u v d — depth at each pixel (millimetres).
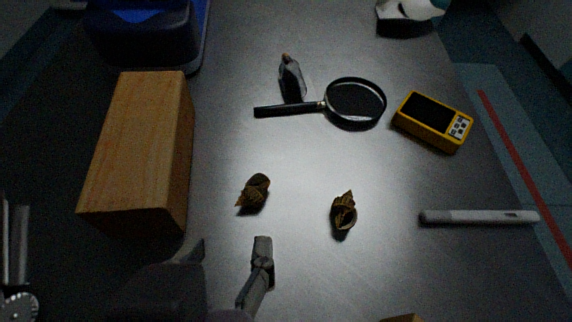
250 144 425
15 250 330
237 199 374
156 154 306
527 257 340
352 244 344
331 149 424
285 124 449
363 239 347
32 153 406
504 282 323
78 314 295
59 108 456
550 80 1891
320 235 349
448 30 2199
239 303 124
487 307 308
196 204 368
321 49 562
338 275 323
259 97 482
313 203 373
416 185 392
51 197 369
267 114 460
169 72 381
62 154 407
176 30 435
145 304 76
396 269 328
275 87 497
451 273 327
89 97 472
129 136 318
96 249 333
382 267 329
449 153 422
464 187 392
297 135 437
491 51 2058
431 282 321
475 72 1918
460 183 396
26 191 372
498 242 350
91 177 286
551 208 1356
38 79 493
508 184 397
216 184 385
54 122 440
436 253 340
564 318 304
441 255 339
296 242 343
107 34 425
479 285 321
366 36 592
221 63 530
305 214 364
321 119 457
